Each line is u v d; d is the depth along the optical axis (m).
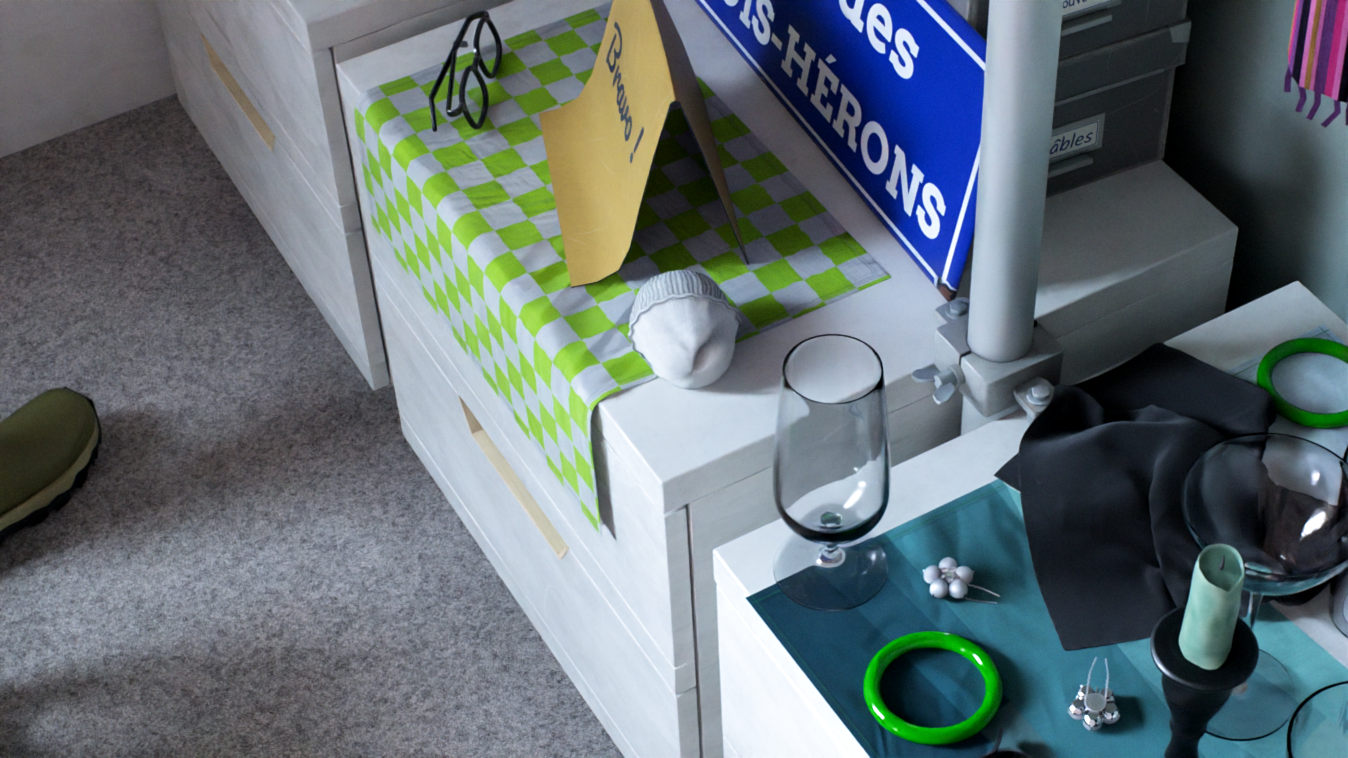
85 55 2.702
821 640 1.462
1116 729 1.407
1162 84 1.730
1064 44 1.652
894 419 1.653
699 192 1.771
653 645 1.733
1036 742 1.402
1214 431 1.545
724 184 1.753
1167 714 1.413
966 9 1.588
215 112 2.430
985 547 1.513
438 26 2.015
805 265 1.710
